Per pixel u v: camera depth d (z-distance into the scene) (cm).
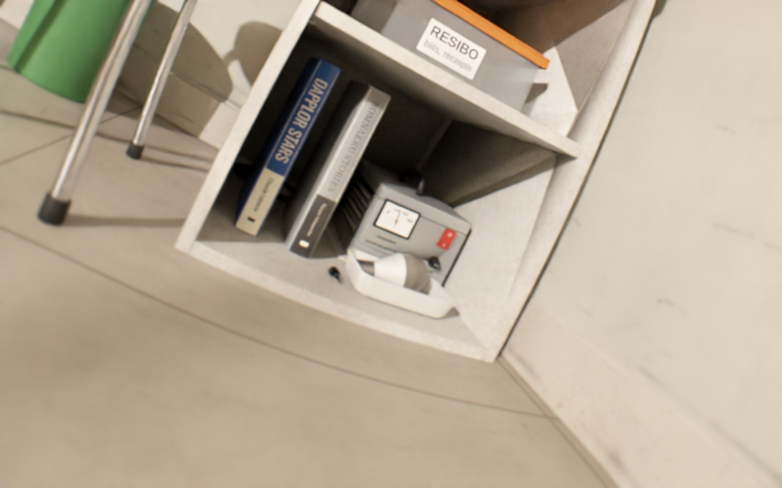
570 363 47.9
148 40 91.6
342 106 71.1
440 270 68.5
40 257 28.6
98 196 42.6
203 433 22.5
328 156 62.1
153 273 35.8
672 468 32.5
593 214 60.7
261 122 94.7
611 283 51.4
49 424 18.7
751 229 40.4
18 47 60.4
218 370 28.4
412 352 47.5
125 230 39.8
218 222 52.5
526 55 71.2
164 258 39.5
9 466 16.4
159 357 26.4
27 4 81.8
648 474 33.6
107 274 31.6
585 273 55.7
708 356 36.5
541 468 33.6
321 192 58.3
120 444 19.5
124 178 51.2
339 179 59.2
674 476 32.0
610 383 42.1
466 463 30.7
